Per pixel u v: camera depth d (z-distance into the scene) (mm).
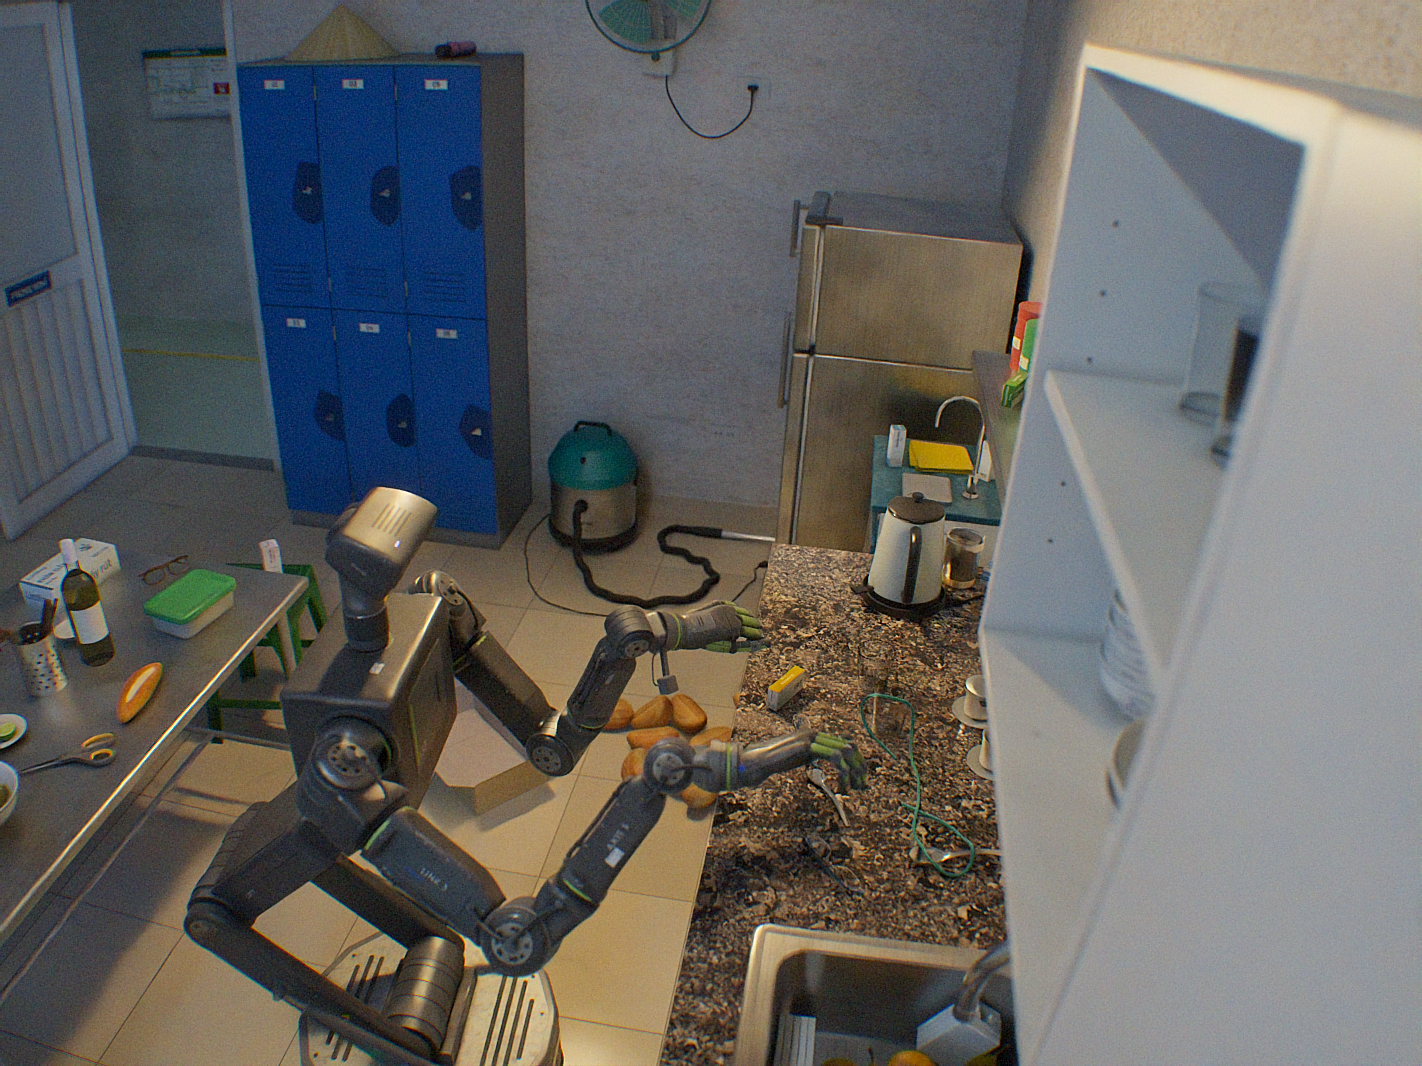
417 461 3846
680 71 3477
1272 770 353
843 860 1552
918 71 3366
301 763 1415
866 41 3344
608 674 1607
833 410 3006
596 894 1245
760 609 2159
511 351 3856
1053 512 1012
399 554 1328
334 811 1267
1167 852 449
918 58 3345
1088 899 561
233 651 2144
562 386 4113
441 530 4001
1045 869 785
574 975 2318
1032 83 3005
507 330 3778
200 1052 2026
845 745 1263
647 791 1258
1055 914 744
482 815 2757
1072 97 2364
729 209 3688
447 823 2720
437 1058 1812
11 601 2240
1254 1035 328
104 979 2153
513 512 4128
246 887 1612
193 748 2887
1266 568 383
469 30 3496
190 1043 2042
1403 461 286
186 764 2537
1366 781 286
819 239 2785
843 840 1589
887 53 3353
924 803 1670
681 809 2829
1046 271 2548
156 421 4941
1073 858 796
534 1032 1904
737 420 4076
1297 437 366
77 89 3872
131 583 2347
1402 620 278
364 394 3743
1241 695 392
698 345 3952
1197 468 763
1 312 3610
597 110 3580
